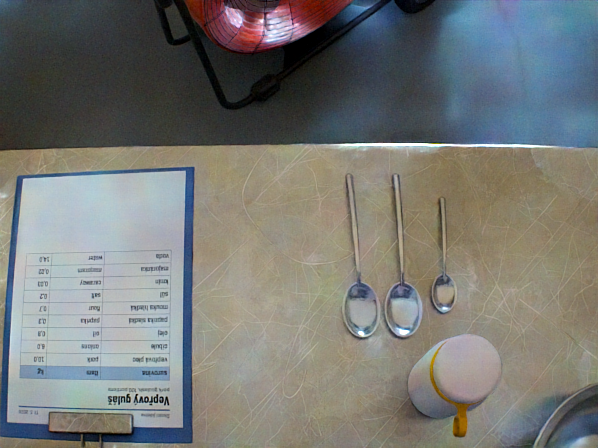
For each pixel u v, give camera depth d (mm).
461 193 828
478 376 600
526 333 772
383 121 1822
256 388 761
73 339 778
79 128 1836
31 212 828
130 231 818
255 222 822
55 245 814
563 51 1885
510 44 1893
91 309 789
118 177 840
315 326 781
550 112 1823
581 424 727
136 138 1822
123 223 821
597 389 680
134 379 762
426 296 789
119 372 765
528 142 1796
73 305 790
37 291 796
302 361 769
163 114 1842
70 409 752
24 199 834
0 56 1921
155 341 776
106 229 819
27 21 1958
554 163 838
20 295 795
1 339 782
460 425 601
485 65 1871
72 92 1873
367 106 1836
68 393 758
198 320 786
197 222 823
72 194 834
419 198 827
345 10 1883
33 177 843
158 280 798
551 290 787
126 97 1862
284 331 780
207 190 836
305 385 761
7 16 1967
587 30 1908
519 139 1799
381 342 774
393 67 1873
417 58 1881
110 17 1949
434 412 690
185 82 1872
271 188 835
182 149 853
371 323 776
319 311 787
